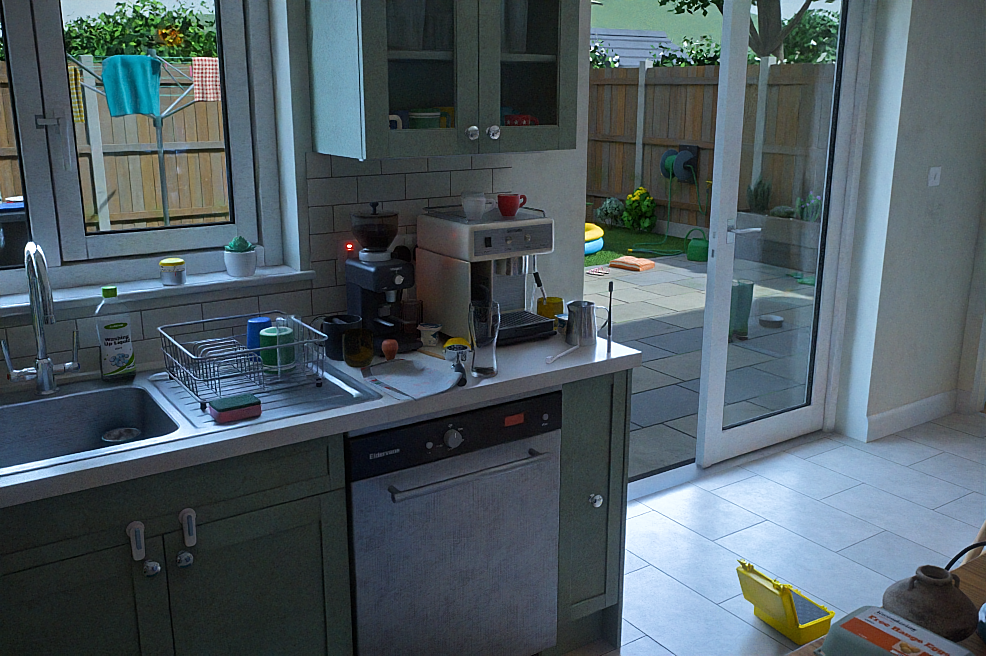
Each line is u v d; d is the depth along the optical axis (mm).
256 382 2096
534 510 2344
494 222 2382
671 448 4138
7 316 2101
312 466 1978
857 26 3862
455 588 2251
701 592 2957
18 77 2117
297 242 2469
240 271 2391
